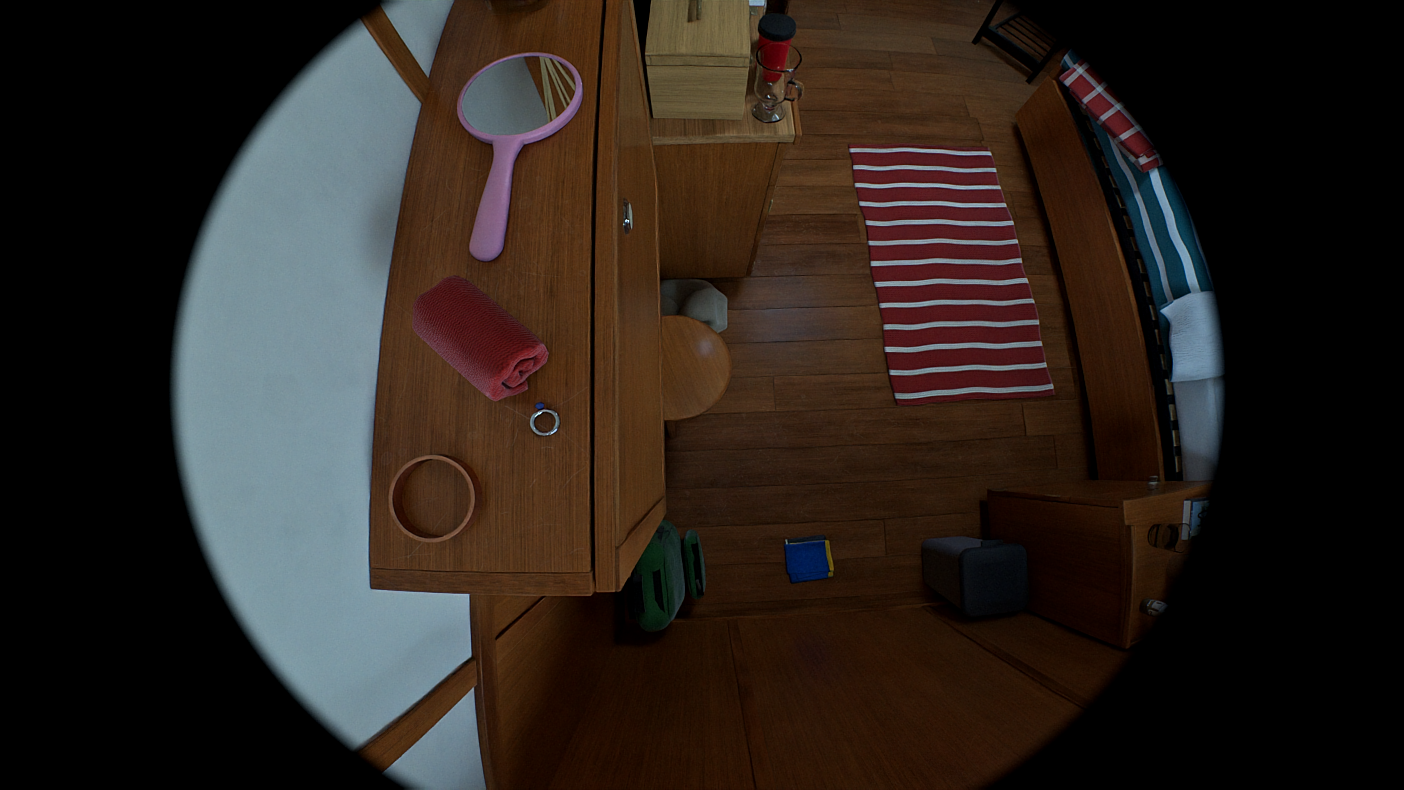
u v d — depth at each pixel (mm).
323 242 279
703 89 777
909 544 1472
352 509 301
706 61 711
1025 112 1632
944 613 1292
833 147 1744
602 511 320
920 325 1602
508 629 535
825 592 1447
